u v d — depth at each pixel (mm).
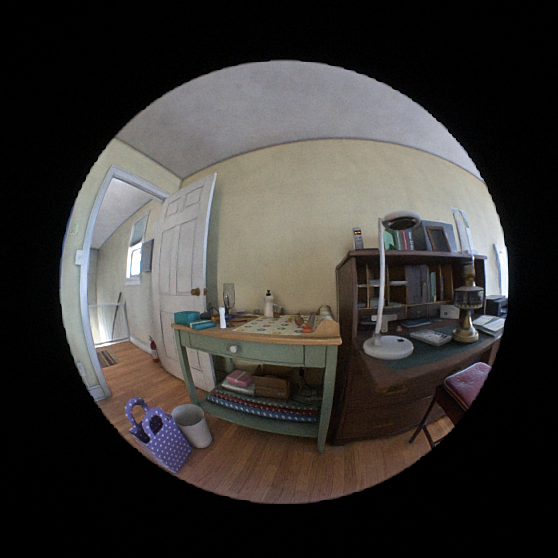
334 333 530
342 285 830
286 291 1138
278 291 1152
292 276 1131
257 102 647
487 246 617
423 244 697
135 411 500
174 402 807
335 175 1067
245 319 908
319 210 1095
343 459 401
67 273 303
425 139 635
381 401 494
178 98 355
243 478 292
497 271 544
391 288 896
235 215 1263
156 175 1094
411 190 902
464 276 279
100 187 473
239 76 330
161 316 1234
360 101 532
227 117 763
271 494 194
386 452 344
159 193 1198
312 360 535
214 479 236
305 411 674
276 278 1158
